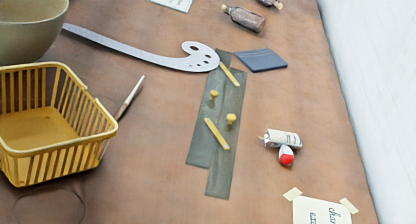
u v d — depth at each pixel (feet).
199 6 4.238
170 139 2.936
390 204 3.083
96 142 2.558
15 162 2.181
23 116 2.630
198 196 2.694
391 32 3.540
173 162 2.810
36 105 2.666
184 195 2.664
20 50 2.670
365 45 3.929
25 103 2.728
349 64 4.166
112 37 3.462
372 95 3.631
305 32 4.611
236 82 3.564
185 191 2.686
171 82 3.335
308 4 5.104
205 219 2.597
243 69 3.772
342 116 3.797
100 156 2.649
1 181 2.324
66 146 2.276
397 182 3.056
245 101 3.483
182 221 2.534
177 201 2.617
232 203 2.747
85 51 3.243
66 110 2.802
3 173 2.359
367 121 3.624
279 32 4.423
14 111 2.659
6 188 2.306
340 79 4.292
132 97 3.042
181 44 3.713
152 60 3.387
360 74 3.910
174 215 2.543
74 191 2.430
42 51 2.807
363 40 3.986
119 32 3.536
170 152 2.858
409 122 3.062
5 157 2.413
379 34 3.723
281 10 4.768
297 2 5.040
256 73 3.798
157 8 3.964
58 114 2.711
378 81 3.583
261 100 3.562
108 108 2.936
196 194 2.699
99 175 2.555
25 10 3.010
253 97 3.553
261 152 3.149
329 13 4.920
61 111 2.782
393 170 3.131
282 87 3.787
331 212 2.979
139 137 2.855
